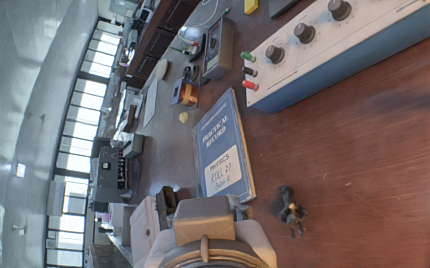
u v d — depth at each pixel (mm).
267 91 347
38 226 5425
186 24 1057
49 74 5439
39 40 4081
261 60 375
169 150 871
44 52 4737
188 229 108
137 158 1353
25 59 3593
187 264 95
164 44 2895
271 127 421
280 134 398
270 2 468
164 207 669
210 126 597
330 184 293
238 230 132
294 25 319
